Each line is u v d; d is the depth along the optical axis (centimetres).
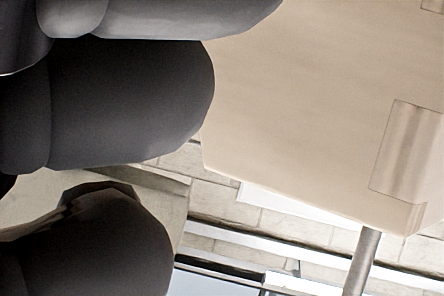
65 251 6.7
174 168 543.6
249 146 11.9
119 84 6.1
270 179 11.8
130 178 105.7
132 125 6.2
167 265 7.1
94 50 6.1
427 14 10.8
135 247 6.9
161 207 101.4
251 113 11.9
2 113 5.9
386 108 11.1
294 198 11.7
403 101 11.1
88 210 7.0
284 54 11.7
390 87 11.1
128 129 6.2
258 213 549.1
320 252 546.8
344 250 554.5
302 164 11.6
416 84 10.9
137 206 7.1
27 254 6.6
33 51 5.0
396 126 11.0
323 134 11.5
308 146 11.6
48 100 6.0
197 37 5.4
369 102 11.2
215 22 5.2
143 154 6.5
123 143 6.3
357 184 11.3
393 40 11.0
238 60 11.9
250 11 5.3
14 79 5.9
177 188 106.4
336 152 11.4
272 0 5.3
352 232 552.2
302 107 11.6
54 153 6.2
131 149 6.4
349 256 554.8
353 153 11.3
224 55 12.0
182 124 6.4
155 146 6.5
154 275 7.0
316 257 546.5
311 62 11.5
